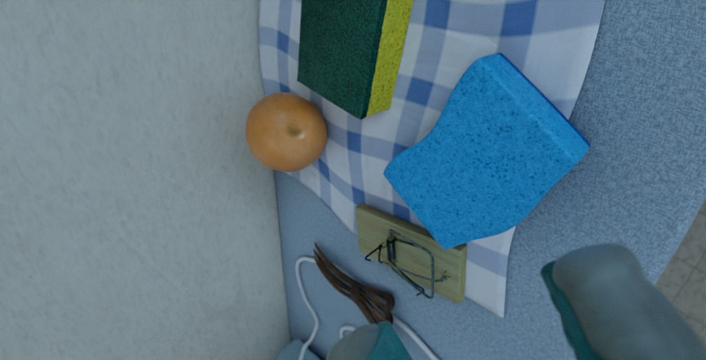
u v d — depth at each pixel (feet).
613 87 0.473
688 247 2.647
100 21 0.829
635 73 0.446
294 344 1.697
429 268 0.842
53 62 0.791
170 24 0.951
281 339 1.931
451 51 0.649
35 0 0.711
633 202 0.499
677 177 0.442
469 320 0.849
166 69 0.993
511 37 0.557
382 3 0.611
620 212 0.518
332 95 0.791
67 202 0.937
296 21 0.964
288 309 1.798
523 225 0.659
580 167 0.546
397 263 0.926
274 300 1.752
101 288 1.103
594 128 0.512
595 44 0.473
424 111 0.742
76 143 0.900
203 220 1.284
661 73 0.421
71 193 0.937
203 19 1.007
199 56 1.044
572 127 0.514
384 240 0.933
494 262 0.729
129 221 1.090
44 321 0.998
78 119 0.882
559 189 0.584
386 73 0.728
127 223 1.088
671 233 0.468
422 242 0.829
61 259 0.978
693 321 2.714
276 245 1.603
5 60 0.714
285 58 1.062
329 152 1.052
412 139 0.791
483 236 0.622
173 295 1.318
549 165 0.493
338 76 0.754
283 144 0.886
